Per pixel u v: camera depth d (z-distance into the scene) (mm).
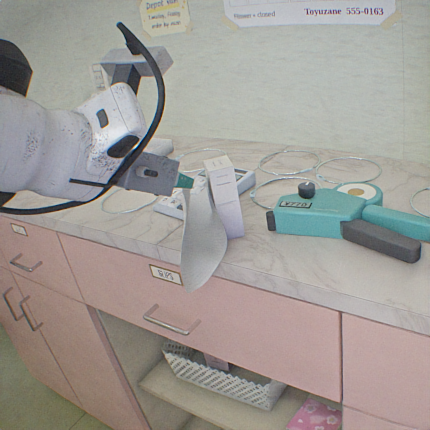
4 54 374
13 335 1485
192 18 898
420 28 693
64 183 402
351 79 819
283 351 700
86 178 417
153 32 965
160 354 1233
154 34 967
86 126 403
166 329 846
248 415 1067
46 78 1250
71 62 1156
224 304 707
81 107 416
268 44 856
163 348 1129
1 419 1597
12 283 1184
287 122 949
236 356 775
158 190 508
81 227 796
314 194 681
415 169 825
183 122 1091
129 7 952
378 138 866
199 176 835
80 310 1013
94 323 1016
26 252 1006
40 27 1130
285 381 744
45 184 393
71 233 828
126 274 809
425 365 567
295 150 940
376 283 574
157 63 433
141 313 862
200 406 1101
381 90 803
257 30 848
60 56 1163
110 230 763
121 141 404
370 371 626
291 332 664
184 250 663
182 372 1143
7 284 1215
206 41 919
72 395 1473
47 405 1645
